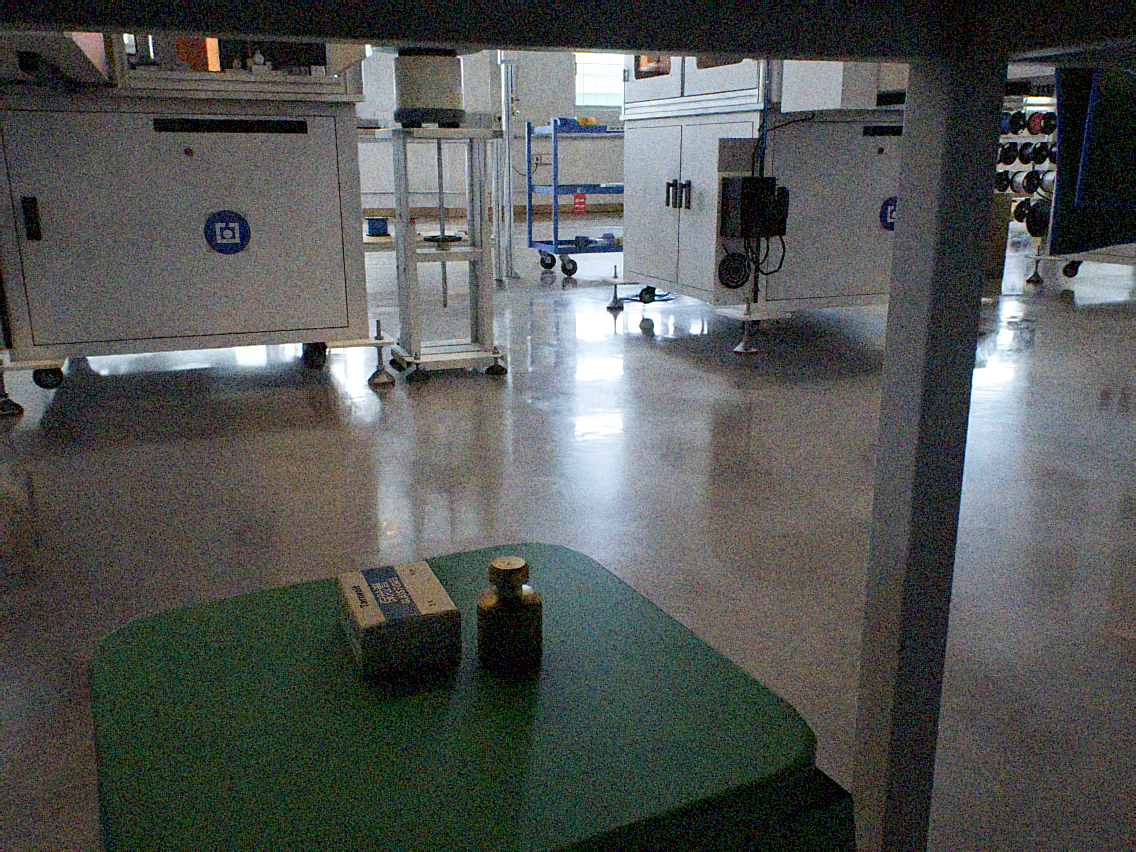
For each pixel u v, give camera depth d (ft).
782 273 11.578
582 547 5.857
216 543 5.937
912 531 2.076
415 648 1.448
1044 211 17.881
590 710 1.346
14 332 8.867
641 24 1.622
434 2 1.498
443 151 36.411
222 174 9.160
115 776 1.211
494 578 1.434
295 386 9.936
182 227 9.145
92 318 9.057
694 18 1.652
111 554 5.783
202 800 1.165
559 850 1.080
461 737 1.285
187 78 8.645
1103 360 11.074
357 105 35.344
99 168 8.794
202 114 9.046
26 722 4.090
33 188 8.652
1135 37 1.521
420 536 6.032
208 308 9.391
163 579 5.440
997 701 4.221
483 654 1.457
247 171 9.230
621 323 13.595
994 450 7.755
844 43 1.764
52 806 3.568
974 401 9.278
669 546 5.870
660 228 13.480
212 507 6.541
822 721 4.068
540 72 37.419
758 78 10.825
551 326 13.370
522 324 13.532
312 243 9.590
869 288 12.072
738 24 1.683
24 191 8.633
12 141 8.516
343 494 6.781
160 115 8.866
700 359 11.203
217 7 1.396
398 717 1.331
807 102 9.849
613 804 1.153
